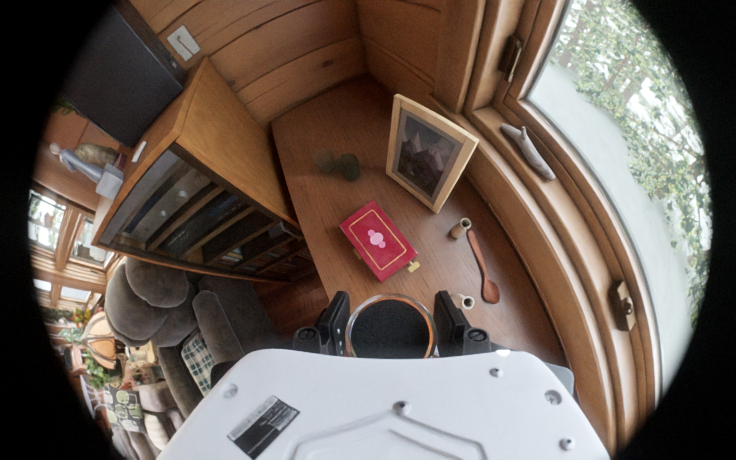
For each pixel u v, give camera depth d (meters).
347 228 0.469
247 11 0.344
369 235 0.456
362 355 0.097
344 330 0.107
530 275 0.426
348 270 0.502
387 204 0.547
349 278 0.495
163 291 0.631
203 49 0.370
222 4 0.280
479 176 0.456
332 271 0.507
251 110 0.681
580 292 0.246
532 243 0.360
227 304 0.997
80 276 0.501
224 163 0.370
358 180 0.584
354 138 0.641
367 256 0.441
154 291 0.598
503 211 0.424
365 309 0.110
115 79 0.133
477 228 0.490
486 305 0.424
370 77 0.759
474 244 0.471
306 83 0.702
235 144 0.457
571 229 0.266
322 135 0.668
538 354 0.350
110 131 0.186
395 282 0.477
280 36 0.479
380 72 0.671
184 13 0.231
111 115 0.170
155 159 0.235
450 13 0.224
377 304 0.111
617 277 0.203
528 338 0.372
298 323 1.333
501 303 0.418
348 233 0.465
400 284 0.474
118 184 0.214
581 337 0.249
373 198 0.558
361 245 0.451
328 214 0.561
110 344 0.504
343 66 0.702
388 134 0.628
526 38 0.194
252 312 1.164
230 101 0.508
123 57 0.119
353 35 0.587
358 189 0.574
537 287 0.409
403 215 0.530
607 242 0.220
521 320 0.393
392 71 0.587
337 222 0.549
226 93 0.491
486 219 0.494
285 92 0.693
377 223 0.463
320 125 0.688
